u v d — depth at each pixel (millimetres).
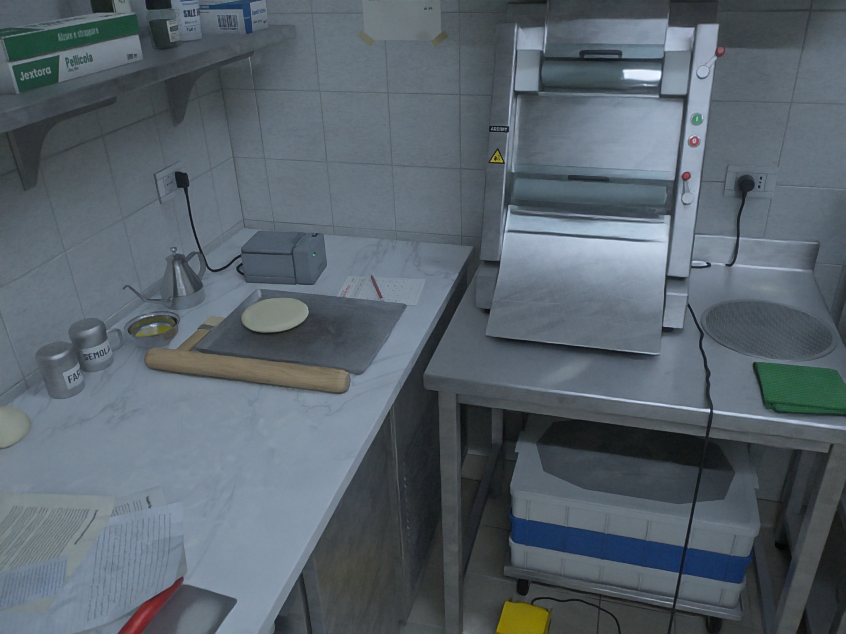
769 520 2275
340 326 1667
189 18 1605
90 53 1266
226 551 1072
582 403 1407
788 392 1362
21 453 1293
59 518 1141
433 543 2039
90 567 1049
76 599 1000
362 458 1290
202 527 1117
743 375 1438
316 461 1247
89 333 1486
